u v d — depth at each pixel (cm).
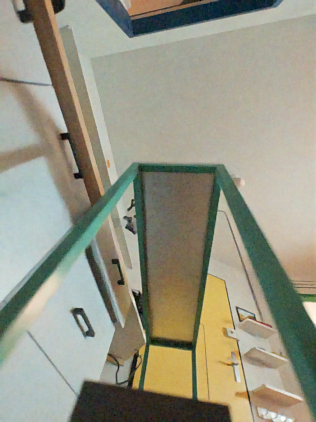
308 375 14.3
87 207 71.4
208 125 202.6
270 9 133.9
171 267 86.8
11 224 41.2
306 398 14.3
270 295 20.7
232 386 155.8
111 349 136.6
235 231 260.7
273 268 22.9
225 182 47.5
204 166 60.4
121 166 238.0
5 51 41.6
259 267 23.9
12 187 41.8
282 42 164.0
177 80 187.3
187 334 110.7
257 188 228.0
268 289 21.3
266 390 154.9
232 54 172.3
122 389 24.9
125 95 199.7
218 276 260.9
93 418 22.7
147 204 72.7
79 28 122.5
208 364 161.8
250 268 288.2
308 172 211.6
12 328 17.6
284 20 157.5
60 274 24.4
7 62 42.0
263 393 158.0
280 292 20.0
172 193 69.0
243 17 141.2
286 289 20.3
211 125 202.2
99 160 155.7
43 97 52.0
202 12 133.0
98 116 200.9
